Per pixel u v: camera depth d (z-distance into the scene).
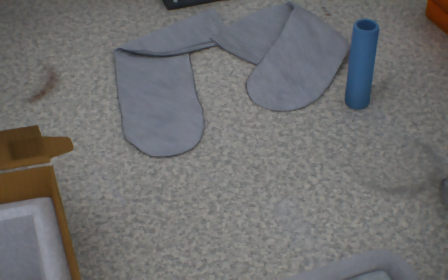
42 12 0.997
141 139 0.838
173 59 0.932
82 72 0.918
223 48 0.949
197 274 0.726
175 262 0.735
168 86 0.900
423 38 0.971
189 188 0.798
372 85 0.910
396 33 0.977
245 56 0.938
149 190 0.795
